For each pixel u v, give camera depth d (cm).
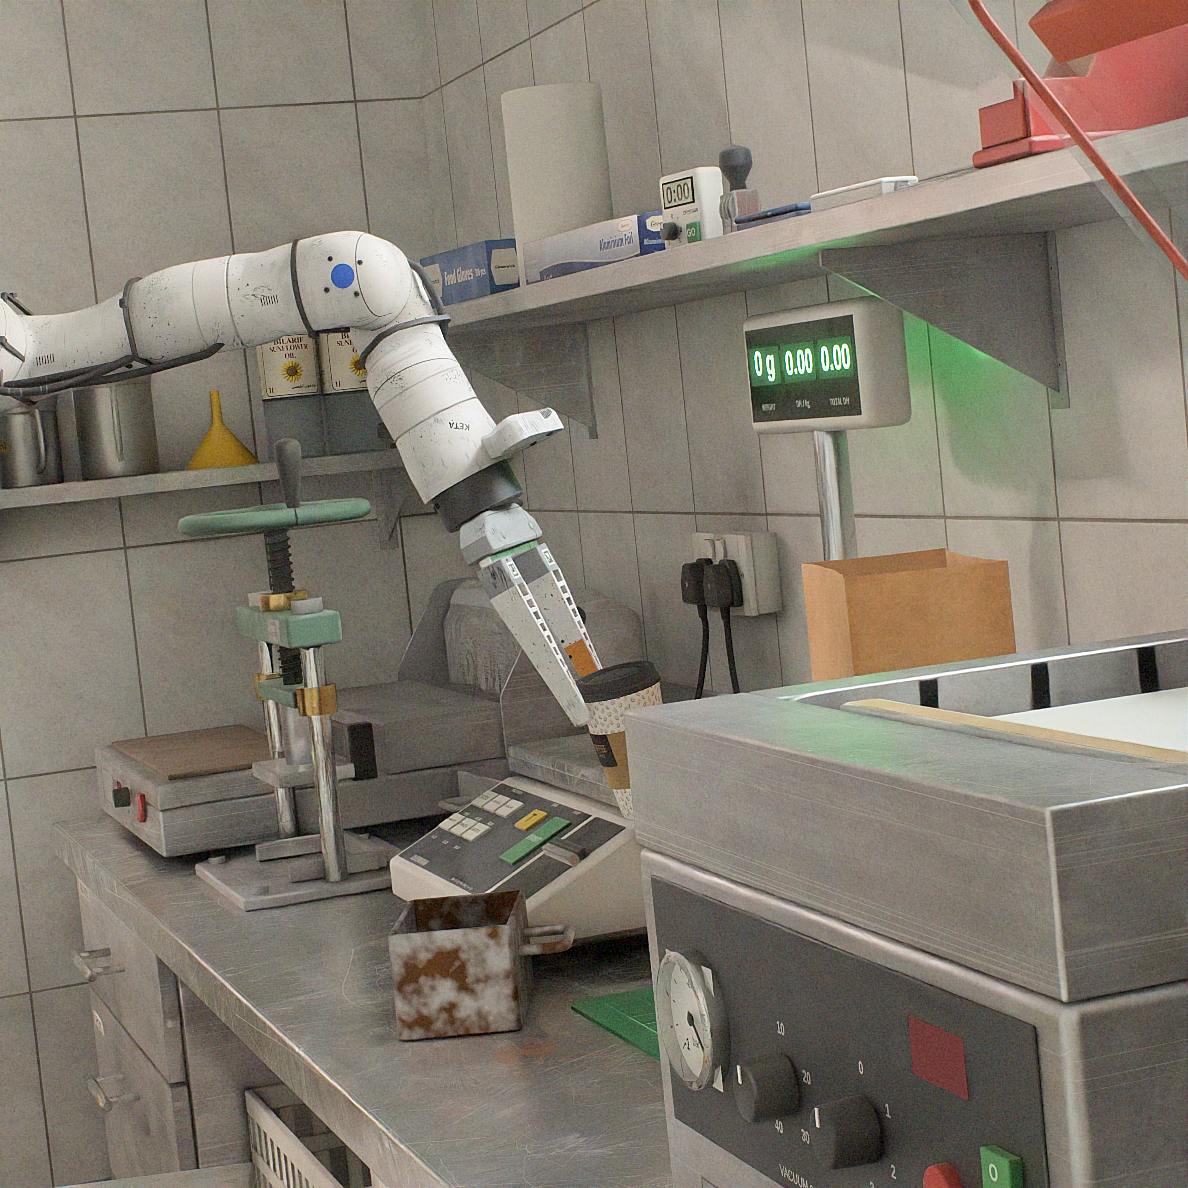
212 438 338.6
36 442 333.2
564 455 321.2
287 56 354.6
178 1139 250.1
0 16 340.9
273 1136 238.3
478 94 336.6
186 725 353.2
